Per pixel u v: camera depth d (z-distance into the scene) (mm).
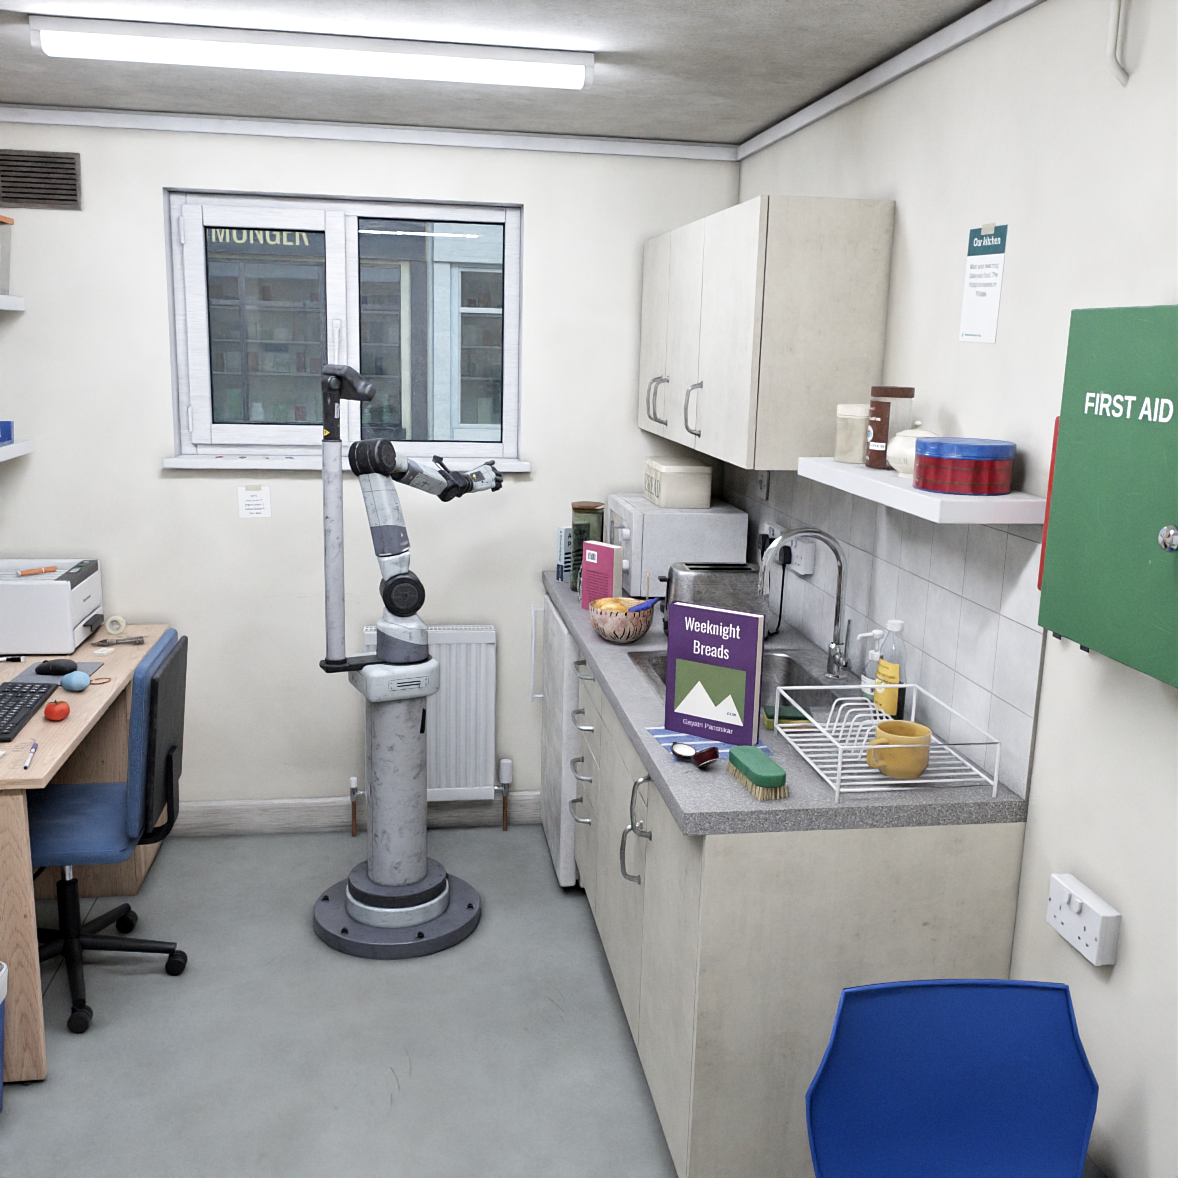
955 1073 1677
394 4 2305
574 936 3378
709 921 2008
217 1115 2563
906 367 2549
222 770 3958
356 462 3131
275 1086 2667
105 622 3797
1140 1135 1748
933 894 2066
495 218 3826
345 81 3016
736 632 2252
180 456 3767
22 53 2806
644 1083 2715
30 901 2559
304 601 3883
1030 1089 1679
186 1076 2694
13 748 2654
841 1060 1640
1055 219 1962
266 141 3574
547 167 3718
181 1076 2694
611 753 2887
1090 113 1860
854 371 2666
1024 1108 1682
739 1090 2087
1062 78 1938
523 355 3828
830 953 2058
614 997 3069
